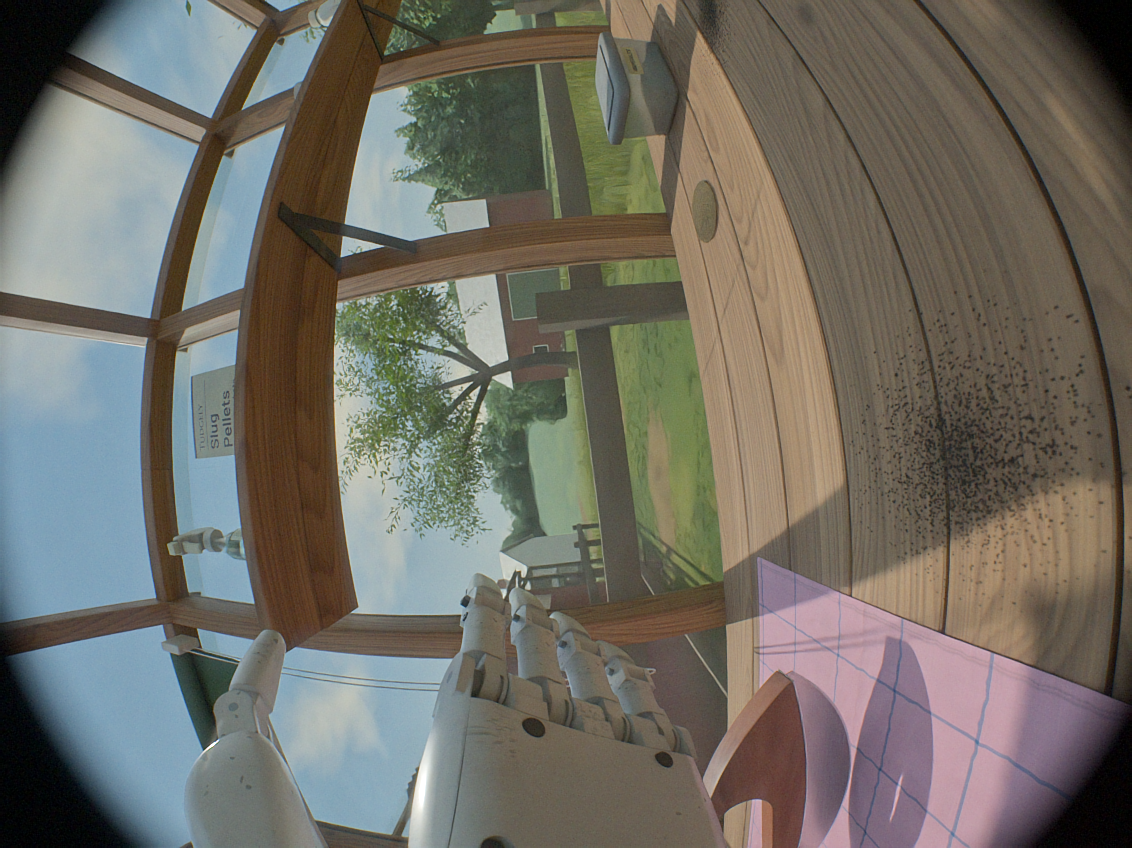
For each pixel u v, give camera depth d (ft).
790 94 0.756
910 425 0.634
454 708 0.250
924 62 0.361
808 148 0.772
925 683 0.513
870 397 0.755
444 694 0.275
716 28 0.956
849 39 0.490
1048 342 0.310
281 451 1.335
